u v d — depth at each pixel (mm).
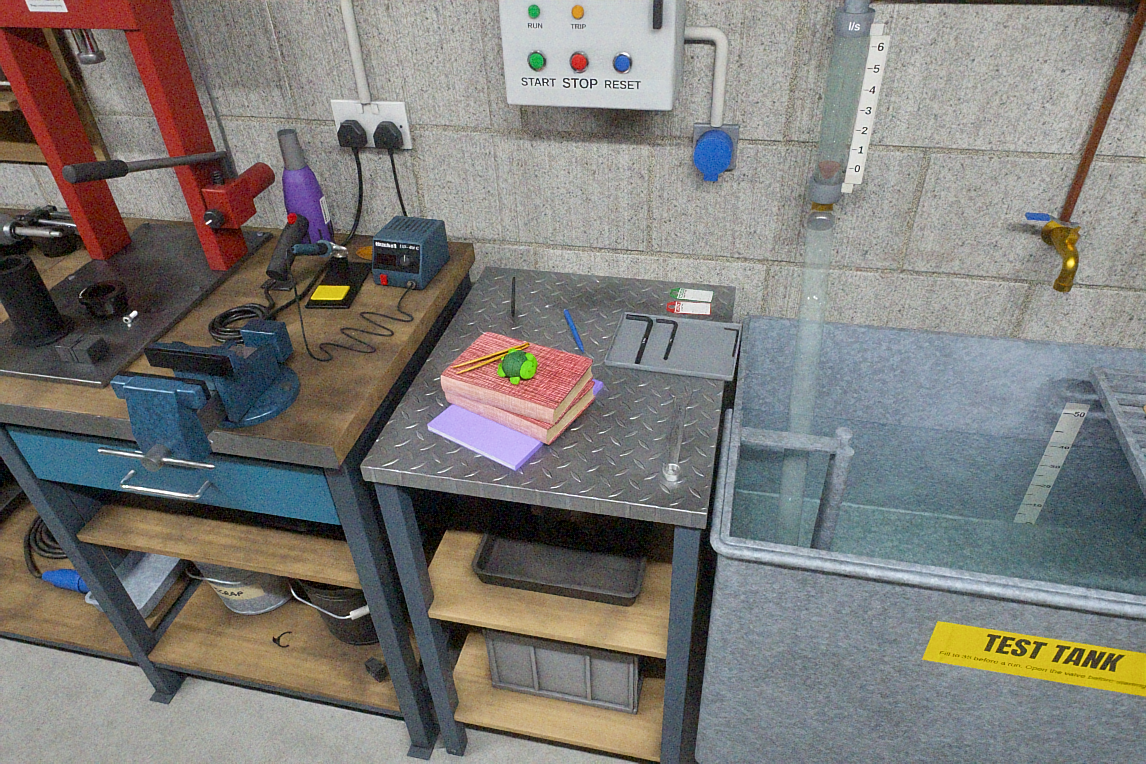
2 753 1710
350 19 1333
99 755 1699
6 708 1795
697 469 1108
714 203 1411
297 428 1134
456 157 1469
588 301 1471
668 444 1152
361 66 1382
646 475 1103
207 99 1511
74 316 1378
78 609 1811
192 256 1540
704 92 1295
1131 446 1164
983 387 1478
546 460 1135
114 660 1884
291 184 1459
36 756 1702
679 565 1135
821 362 1524
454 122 1427
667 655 1277
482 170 1473
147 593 1835
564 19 1138
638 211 1451
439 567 1438
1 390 1234
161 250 1565
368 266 1494
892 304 1453
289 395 1174
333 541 1441
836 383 1546
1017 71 1177
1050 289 1369
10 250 1571
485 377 1175
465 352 1228
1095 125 1184
